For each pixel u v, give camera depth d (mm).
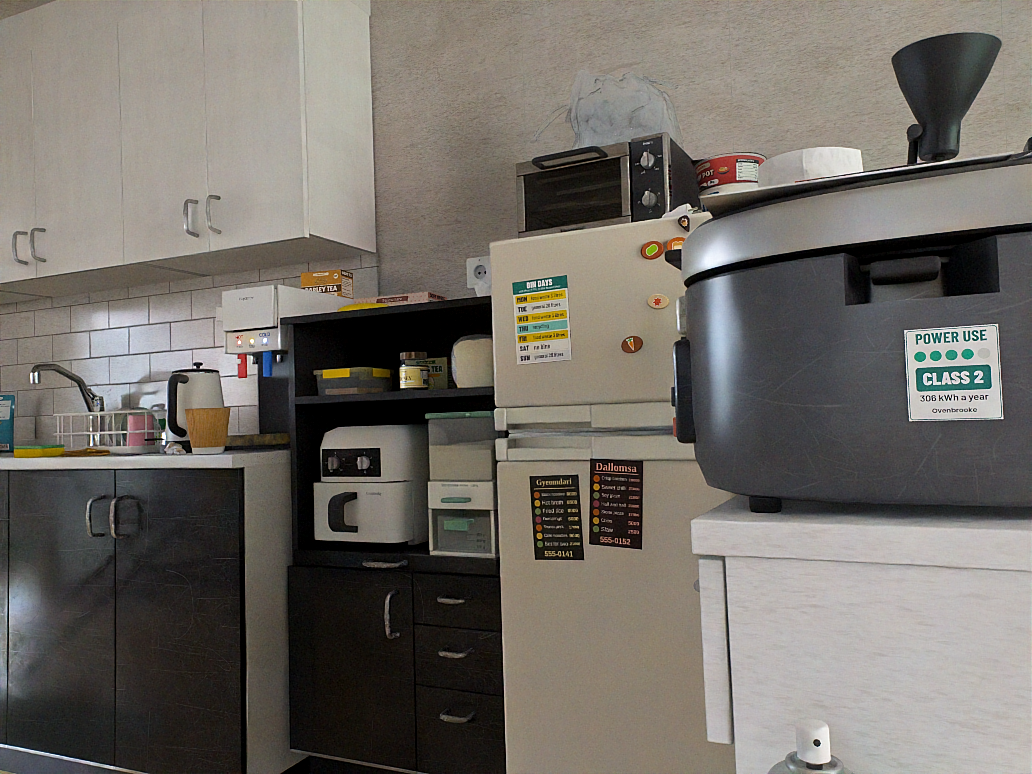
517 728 1598
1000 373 511
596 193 1972
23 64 2618
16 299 3055
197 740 1896
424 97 2353
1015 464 511
